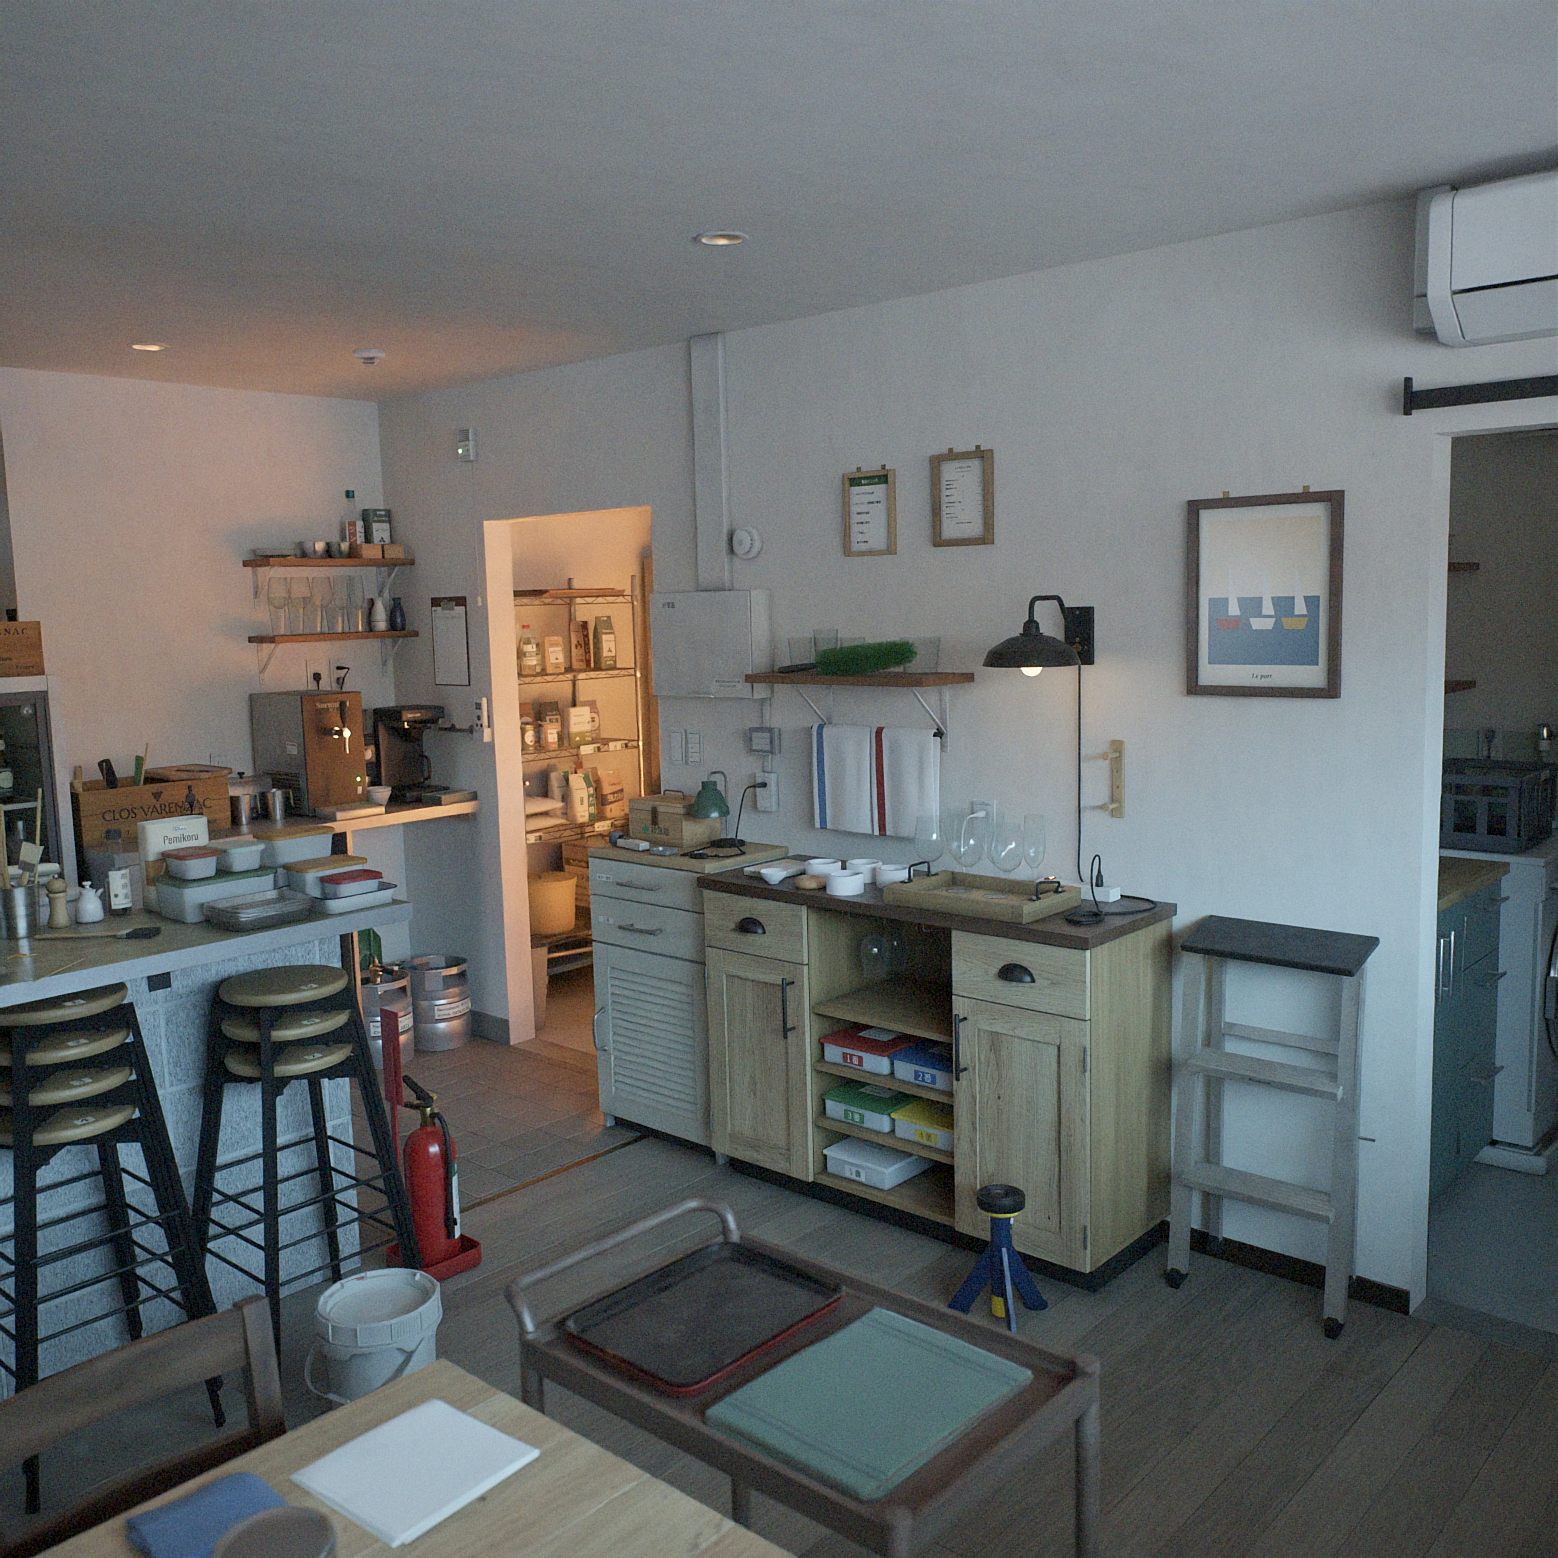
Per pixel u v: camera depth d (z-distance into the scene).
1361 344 3.150
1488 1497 2.647
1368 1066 3.312
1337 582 3.220
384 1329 2.909
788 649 4.362
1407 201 3.055
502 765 5.423
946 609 3.959
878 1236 3.793
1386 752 3.209
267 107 2.319
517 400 5.088
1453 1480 2.700
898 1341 1.872
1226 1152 3.574
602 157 2.627
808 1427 1.685
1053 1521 2.613
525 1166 4.332
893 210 3.044
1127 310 3.507
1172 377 3.449
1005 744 3.878
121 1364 1.743
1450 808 4.144
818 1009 3.892
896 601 4.071
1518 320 2.812
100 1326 3.211
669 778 4.775
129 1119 2.908
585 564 6.639
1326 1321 3.213
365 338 4.320
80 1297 3.174
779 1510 2.666
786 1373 1.799
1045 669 3.770
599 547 6.696
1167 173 2.828
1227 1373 3.088
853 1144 3.999
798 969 3.891
